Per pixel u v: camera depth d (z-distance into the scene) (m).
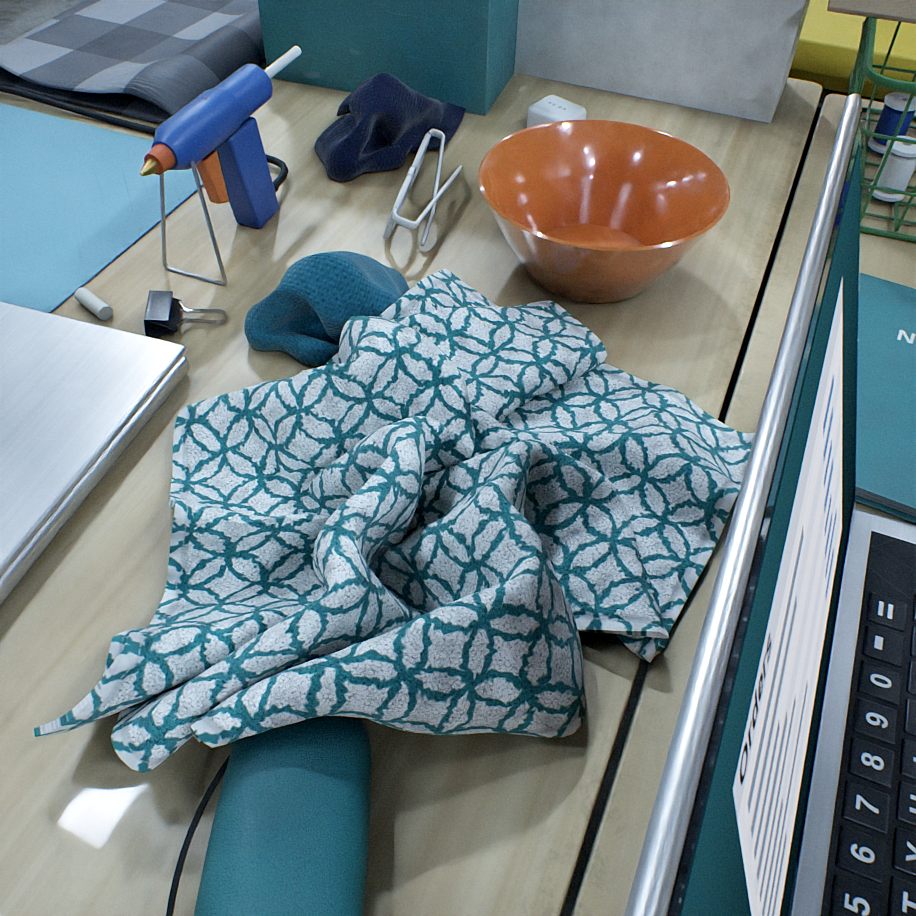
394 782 0.386
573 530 0.454
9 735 0.397
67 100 0.806
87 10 0.918
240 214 0.667
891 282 0.623
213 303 0.613
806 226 0.691
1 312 0.565
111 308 0.596
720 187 0.599
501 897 0.355
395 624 0.398
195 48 0.809
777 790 0.258
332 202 0.703
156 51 0.853
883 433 0.521
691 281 0.640
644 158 0.653
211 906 0.315
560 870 0.362
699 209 0.615
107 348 0.543
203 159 0.595
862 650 0.416
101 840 0.367
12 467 0.476
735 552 0.188
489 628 0.367
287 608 0.416
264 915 0.312
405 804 0.379
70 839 0.367
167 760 0.391
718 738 0.171
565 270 0.575
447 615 0.365
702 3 0.760
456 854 0.366
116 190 0.706
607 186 0.667
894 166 0.689
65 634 0.433
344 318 0.545
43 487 0.467
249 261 0.647
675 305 0.620
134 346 0.545
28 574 0.457
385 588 0.401
